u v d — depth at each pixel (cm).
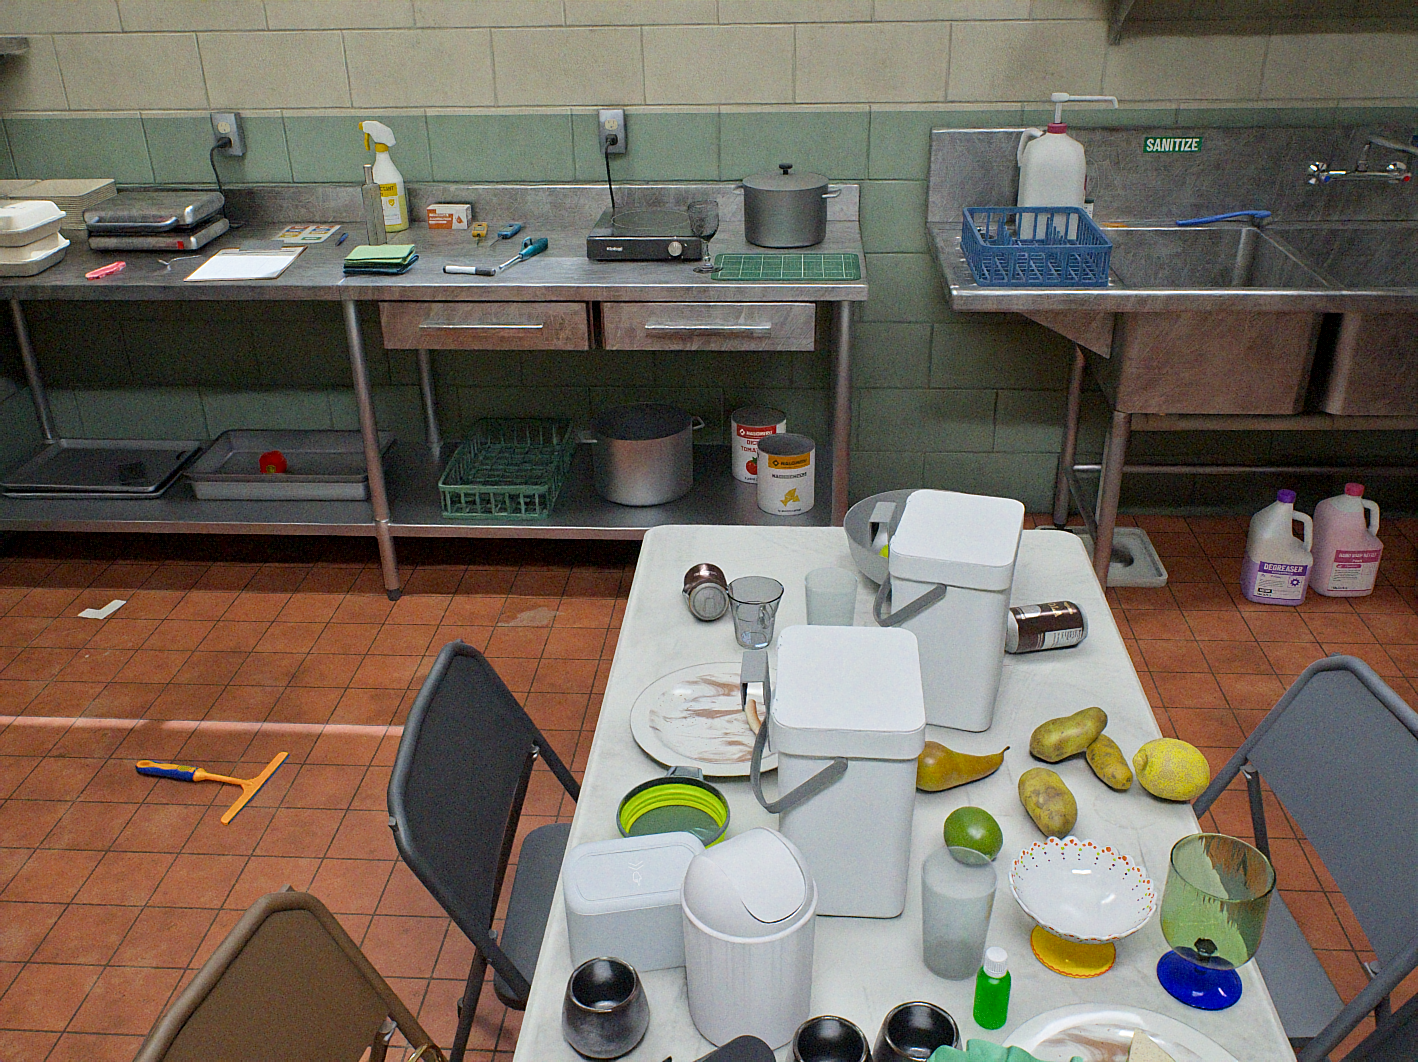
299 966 140.8
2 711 308.2
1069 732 160.6
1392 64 328.7
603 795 159.5
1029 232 327.7
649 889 129.8
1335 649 321.3
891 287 364.2
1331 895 244.3
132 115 357.1
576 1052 124.4
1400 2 322.0
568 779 201.2
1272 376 297.3
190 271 320.4
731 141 348.9
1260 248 333.6
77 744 295.6
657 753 163.5
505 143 353.4
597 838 152.3
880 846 134.4
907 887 143.9
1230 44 329.2
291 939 141.1
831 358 367.9
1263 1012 127.2
